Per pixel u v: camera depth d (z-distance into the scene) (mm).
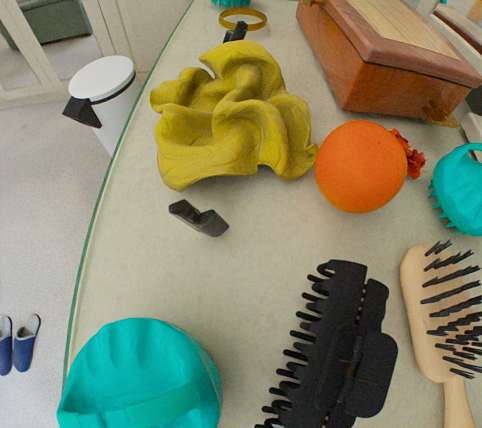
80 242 901
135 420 62
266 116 167
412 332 134
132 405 65
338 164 131
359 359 98
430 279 143
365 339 102
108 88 682
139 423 62
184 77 195
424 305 135
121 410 63
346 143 129
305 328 126
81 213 952
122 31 855
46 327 748
